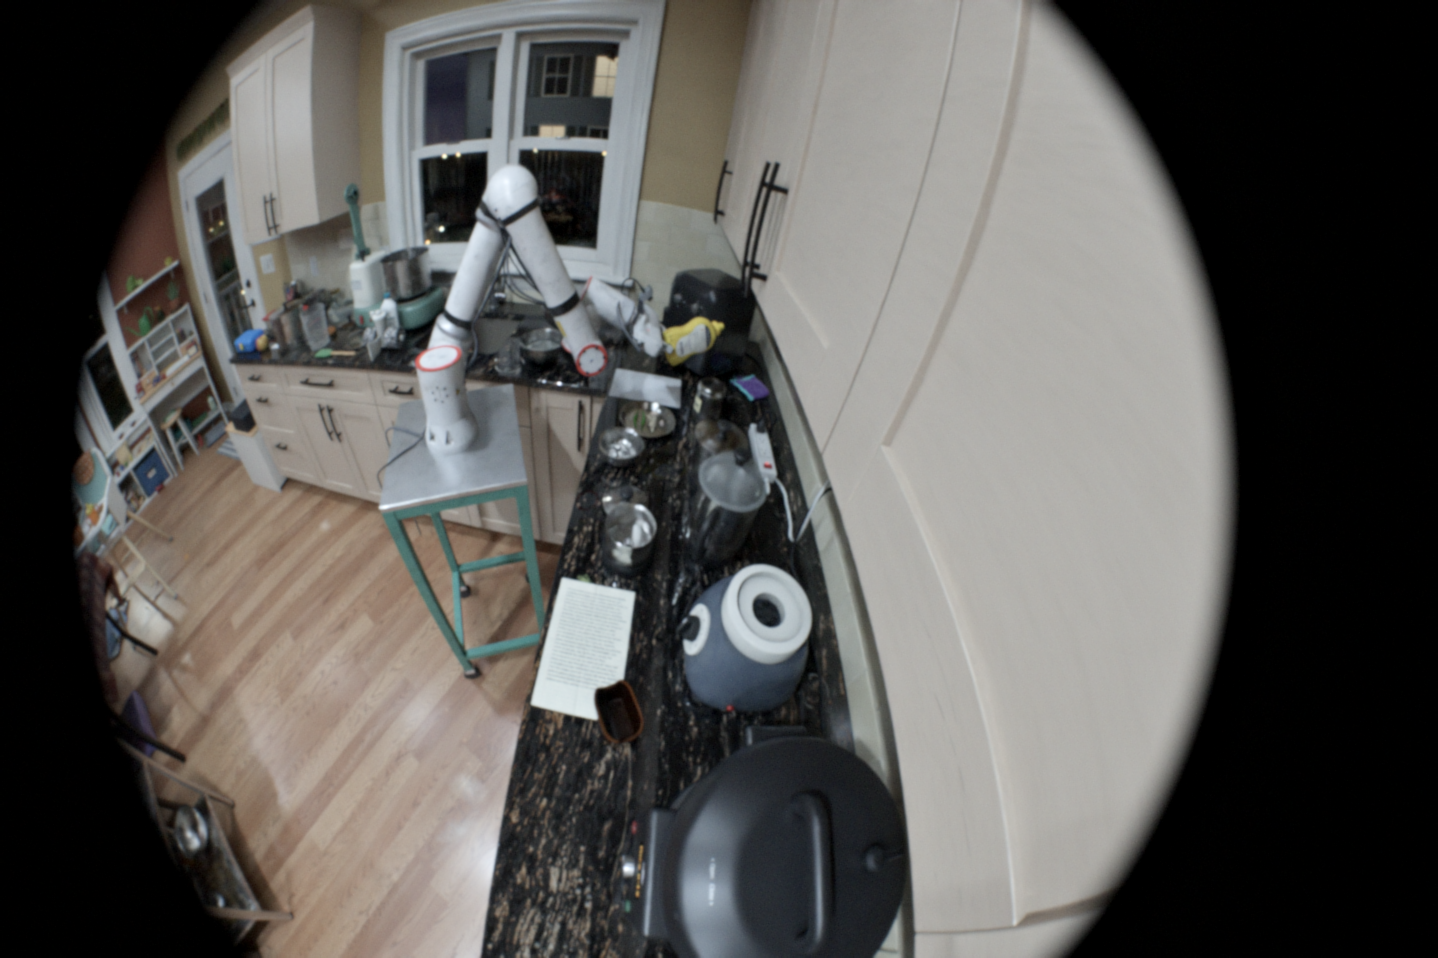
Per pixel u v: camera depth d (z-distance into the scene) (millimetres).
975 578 136
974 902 67
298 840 699
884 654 187
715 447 868
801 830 286
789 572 852
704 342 1072
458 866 893
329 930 518
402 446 876
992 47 73
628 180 1306
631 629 707
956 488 158
